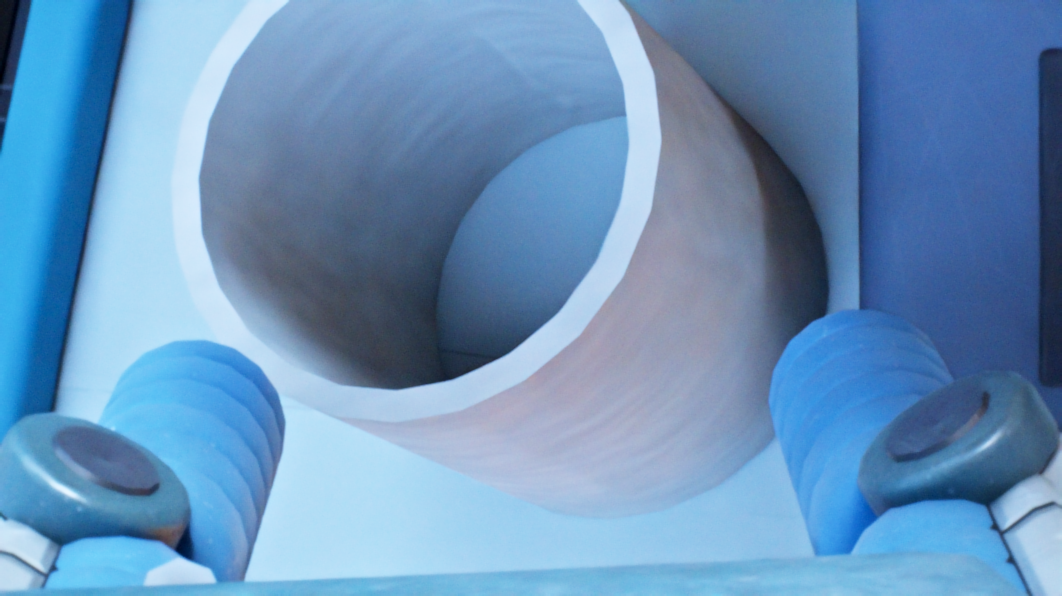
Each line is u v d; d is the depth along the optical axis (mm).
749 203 276
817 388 221
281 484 323
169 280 335
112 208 340
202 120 267
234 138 272
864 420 209
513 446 266
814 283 298
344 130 290
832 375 221
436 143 307
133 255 338
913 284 271
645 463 285
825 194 307
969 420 193
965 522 187
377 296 304
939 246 270
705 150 263
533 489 288
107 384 335
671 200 253
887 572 68
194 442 212
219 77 267
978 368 270
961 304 270
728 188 269
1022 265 267
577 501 295
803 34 312
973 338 270
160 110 341
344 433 321
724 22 316
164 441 210
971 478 190
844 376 220
